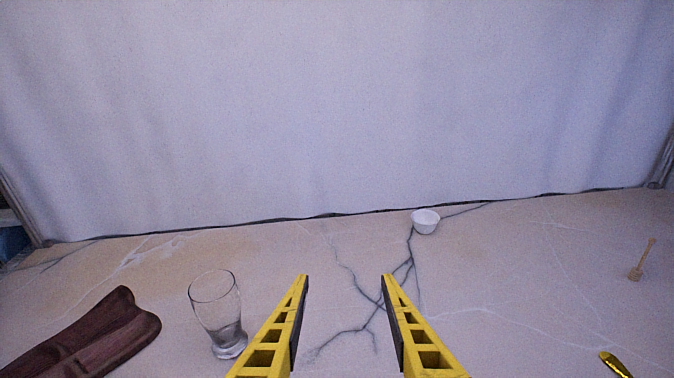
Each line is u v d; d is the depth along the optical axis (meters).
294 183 0.969
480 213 0.977
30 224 0.952
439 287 0.742
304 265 0.839
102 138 0.873
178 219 1.011
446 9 0.777
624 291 0.695
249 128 0.893
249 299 0.754
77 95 0.818
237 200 0.987
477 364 0.583
